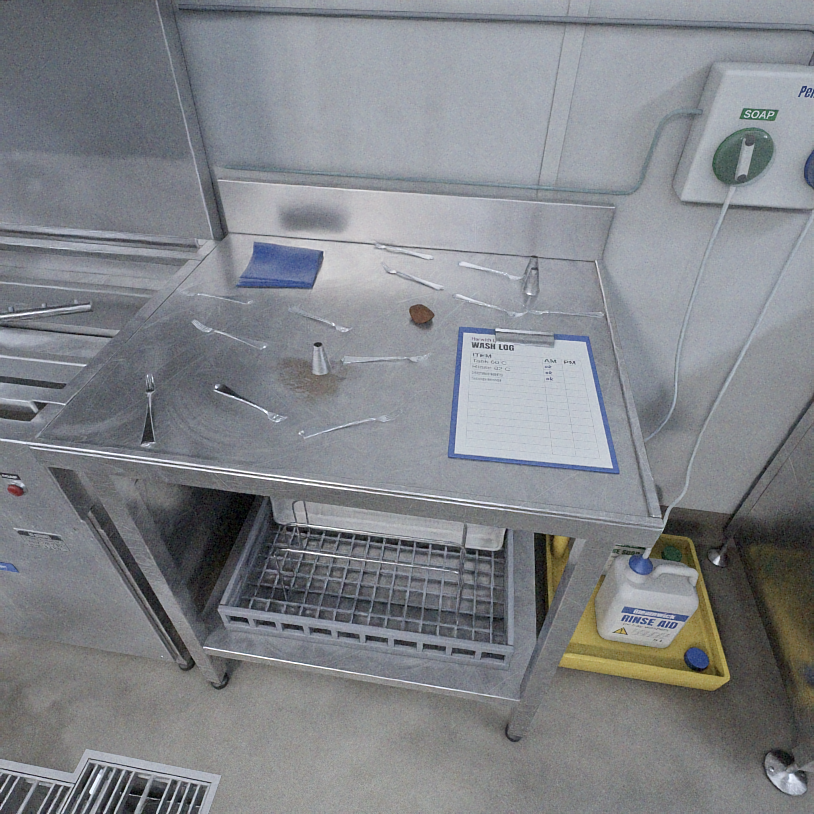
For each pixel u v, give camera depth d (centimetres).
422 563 135.2
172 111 105.8
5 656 141.6
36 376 100.9
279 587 129.9
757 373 130.4
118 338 93.7
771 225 107.7
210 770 123.2
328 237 122.1
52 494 82.7
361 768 123.8
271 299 103.4
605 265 118.5
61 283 123.9
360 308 101.3
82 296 122.3
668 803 119.4
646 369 134.6
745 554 147.1
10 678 137.6
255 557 134.7
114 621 115.0
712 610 153.1
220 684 135.3
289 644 121.1
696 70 93.0
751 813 118.2
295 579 132.2
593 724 131.0
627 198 108.6
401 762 124.7
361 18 95.6
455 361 89.4
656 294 121.1
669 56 92.3
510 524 68.7
